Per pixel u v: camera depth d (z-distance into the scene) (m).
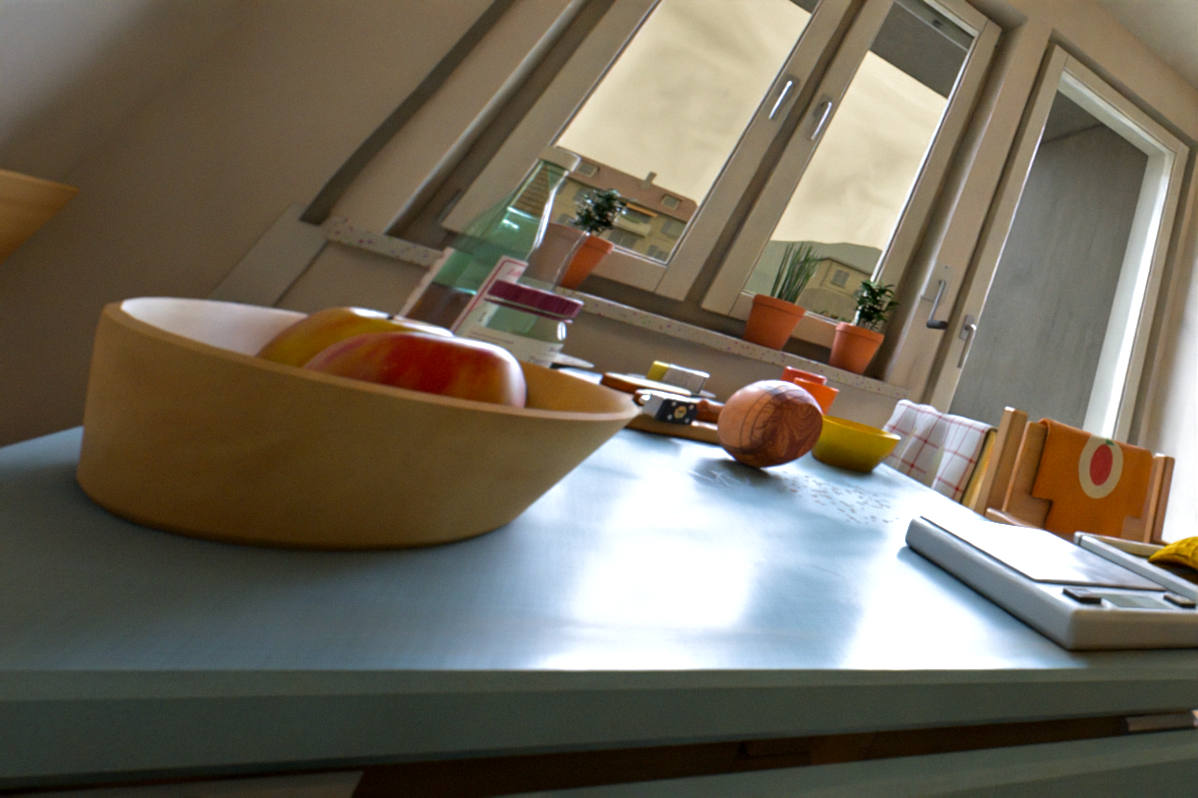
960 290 1.776
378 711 0.163
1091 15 2.250
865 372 1.622
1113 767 0.288
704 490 0.460
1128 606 0.382
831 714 0.235
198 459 0.199
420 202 1.093
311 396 0.203
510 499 0.263
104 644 0.148
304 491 0.209
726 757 0.250
